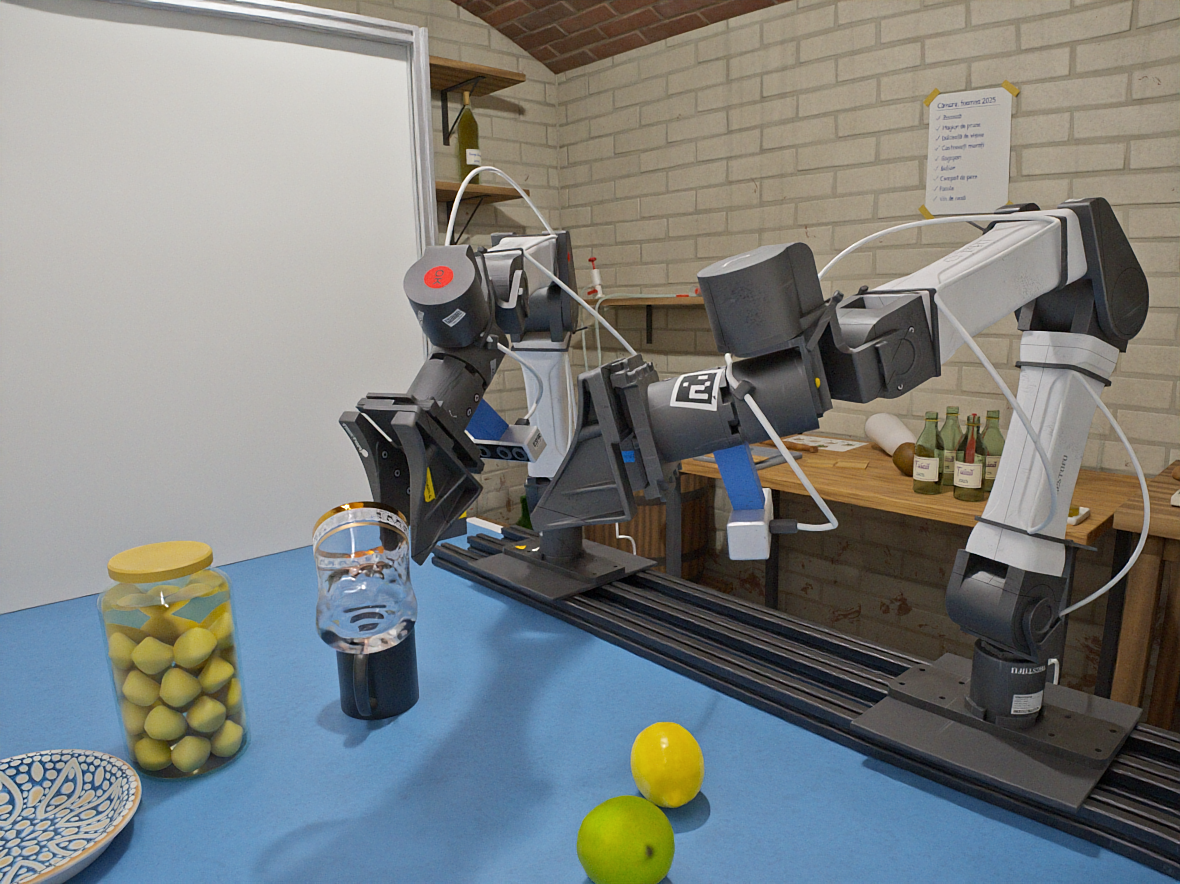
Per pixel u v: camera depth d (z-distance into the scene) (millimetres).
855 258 2192
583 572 1068
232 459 1266
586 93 2862
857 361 503
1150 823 542
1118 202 1689
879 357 509
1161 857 533
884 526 2240
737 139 2418
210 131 1180
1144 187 1644
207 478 1243
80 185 1069
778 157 2322
